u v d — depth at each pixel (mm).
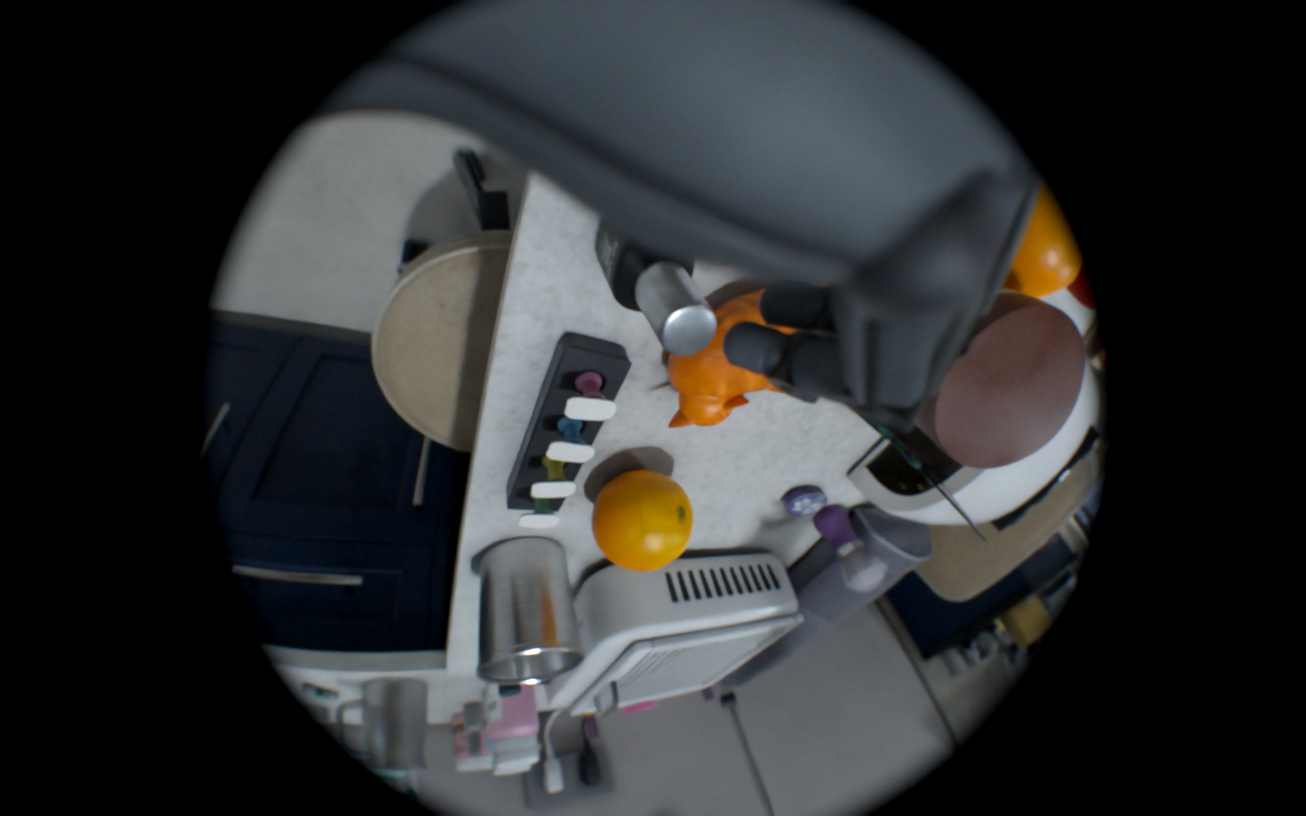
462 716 590
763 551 439
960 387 164
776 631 408
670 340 117
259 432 577
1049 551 1165
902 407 57
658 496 234
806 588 466
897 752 890
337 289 806
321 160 636
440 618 504
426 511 612
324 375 733
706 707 847
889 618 1264
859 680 1039
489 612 257
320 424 650
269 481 536
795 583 483
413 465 665
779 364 83
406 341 459
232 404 584
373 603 486
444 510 627
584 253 168
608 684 360
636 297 134
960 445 178
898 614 1275
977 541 756
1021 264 173
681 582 350
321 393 699
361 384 757
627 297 143
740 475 319
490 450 229
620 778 680
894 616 1285
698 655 377
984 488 268
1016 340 152
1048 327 148
